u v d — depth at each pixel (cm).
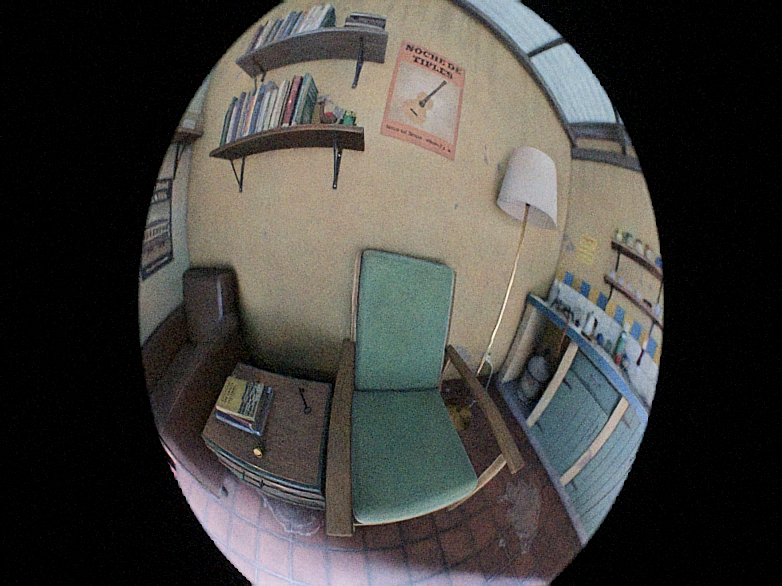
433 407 77.0
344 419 40.5
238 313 72.4
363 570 28.0
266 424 40.7
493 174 77.4
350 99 50.2
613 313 50.4
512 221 91.3
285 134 37.8
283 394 54.5
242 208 53.6
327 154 59.2
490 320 118.3
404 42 38.2
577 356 67.3
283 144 45.9
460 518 54.0
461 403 115.2
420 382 85.1
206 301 44.7
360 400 73.0
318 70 37.7
